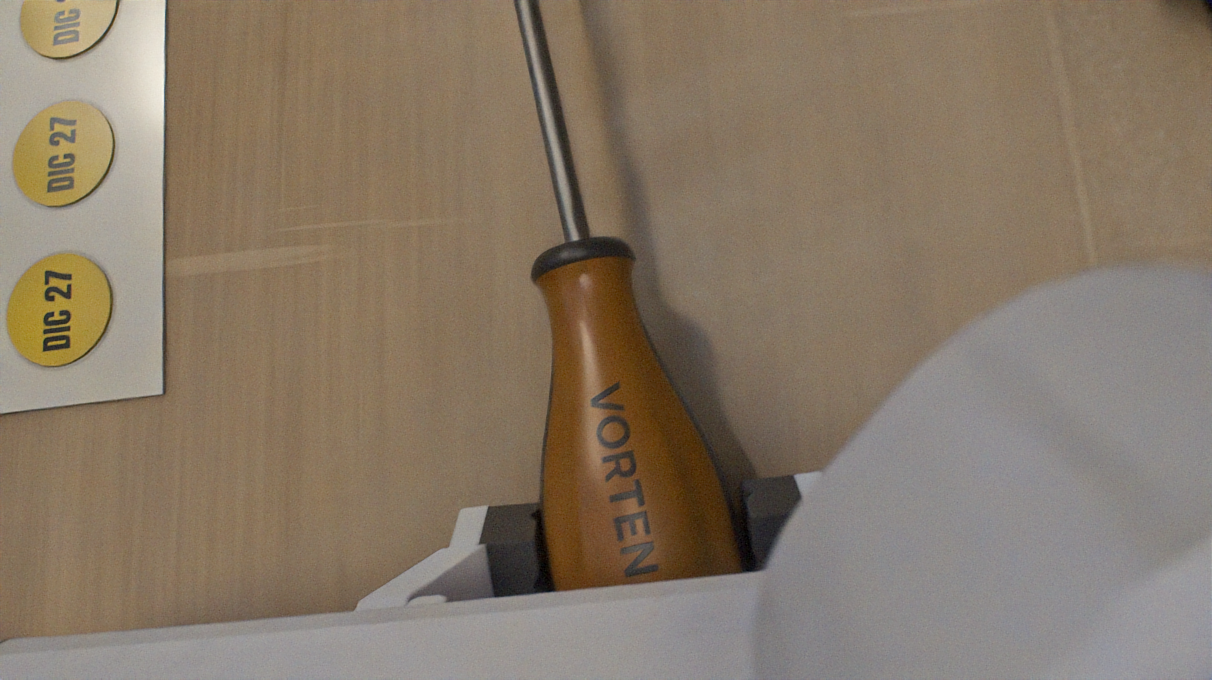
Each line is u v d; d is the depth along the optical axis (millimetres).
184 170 223
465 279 211
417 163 217
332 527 204
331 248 215
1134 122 202
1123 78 204
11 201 225
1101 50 205
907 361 197
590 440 169
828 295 202
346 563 202
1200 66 202
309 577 202
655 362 179
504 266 210
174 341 215
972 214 202
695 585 133
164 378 214
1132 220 198
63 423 214
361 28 225
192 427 211
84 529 209
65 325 217
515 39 220
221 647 131
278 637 132
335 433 207
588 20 219
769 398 199
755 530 169
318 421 208
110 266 219
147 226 220
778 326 202
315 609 201
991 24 209
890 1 213
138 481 210
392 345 210
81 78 230
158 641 134
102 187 223
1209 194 197
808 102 210
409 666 123
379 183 217
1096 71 205
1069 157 202
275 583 203
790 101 211
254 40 228
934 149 205
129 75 228
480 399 205
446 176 216
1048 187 201
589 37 218
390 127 219
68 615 206
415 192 216
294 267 216
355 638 129
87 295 218
